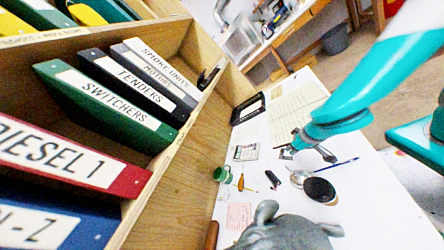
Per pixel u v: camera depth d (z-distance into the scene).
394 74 0.149
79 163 0.190
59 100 0.271
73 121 0.363
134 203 0.217
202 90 0.657
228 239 0.452
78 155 0.192
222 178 0.597
